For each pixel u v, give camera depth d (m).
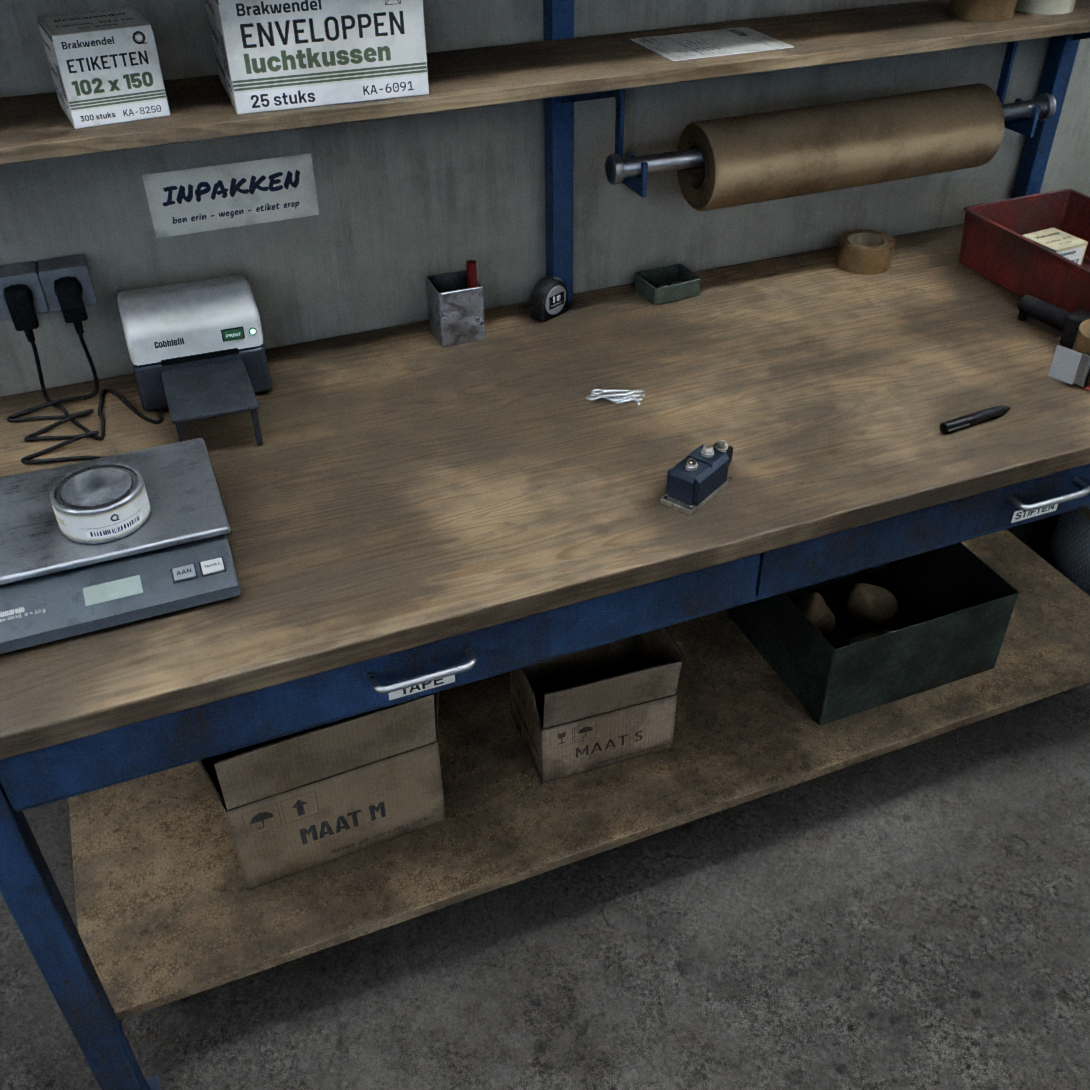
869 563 1.647
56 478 1.465
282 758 1.670
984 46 2.124
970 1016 1.870
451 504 1.525
